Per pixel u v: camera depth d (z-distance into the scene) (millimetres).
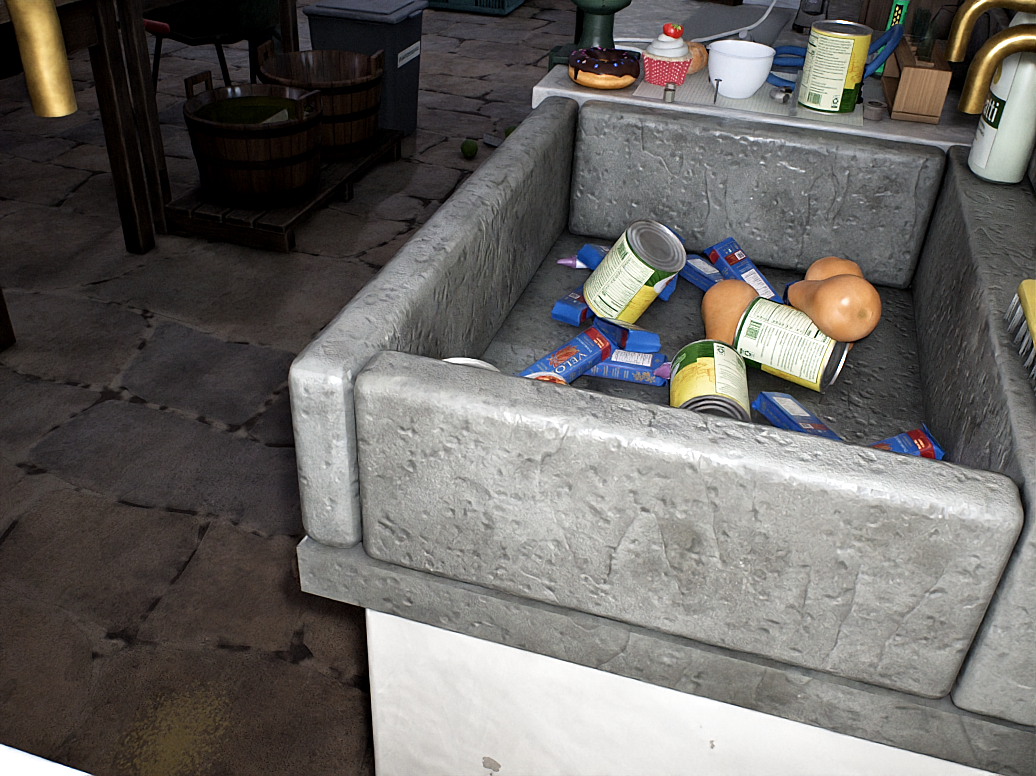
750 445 636
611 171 1258
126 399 2176
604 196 1279
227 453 2022
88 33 2400
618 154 1244
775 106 1266
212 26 3358
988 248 908
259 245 2828
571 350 995
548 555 716
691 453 635
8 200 3059
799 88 1215
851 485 612
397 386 681
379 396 684
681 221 1266
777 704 728
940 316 1003
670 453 638
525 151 1087
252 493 1920
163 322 2462
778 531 643
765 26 1643
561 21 5404
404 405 681
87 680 1526
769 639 696
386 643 841
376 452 712
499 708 843
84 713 1472
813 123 1216
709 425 653
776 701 726
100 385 2217
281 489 1934
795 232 1229
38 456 1986
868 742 735
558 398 672
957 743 695
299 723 1474
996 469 687
